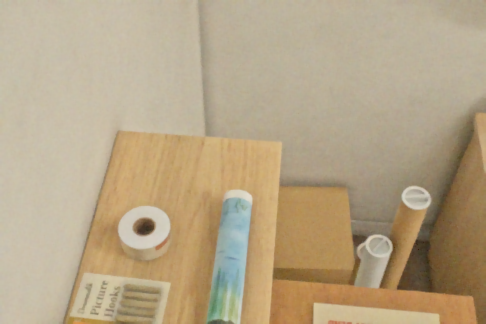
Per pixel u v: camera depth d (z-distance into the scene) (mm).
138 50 1081
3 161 586
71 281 813
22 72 613
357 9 1720
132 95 1062
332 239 2158
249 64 1900
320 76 1913
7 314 624
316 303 1348
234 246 816
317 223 2195
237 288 786
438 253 2287
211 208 895
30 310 682
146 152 954
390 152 2148
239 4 1738
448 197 2210
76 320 792
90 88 829
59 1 697
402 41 1789
